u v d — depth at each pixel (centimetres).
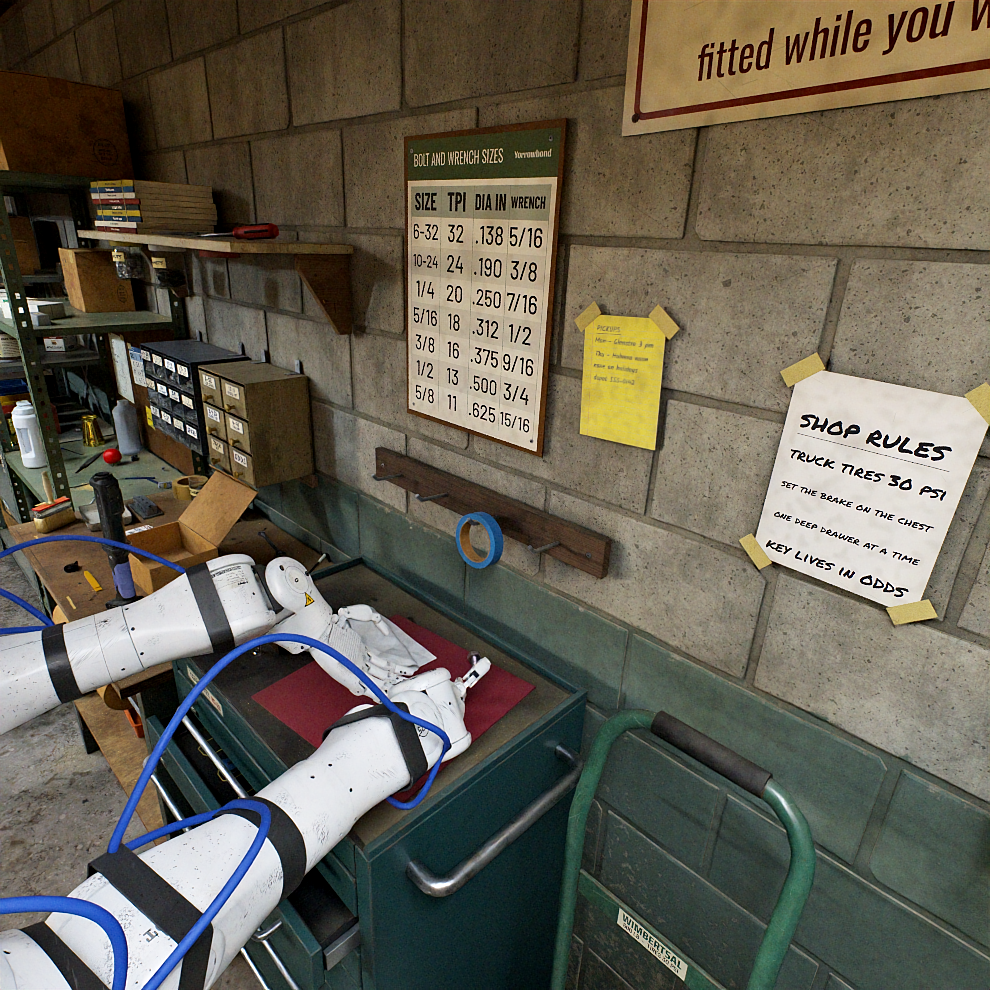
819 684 86.8
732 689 96.7
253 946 135.3
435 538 141.6
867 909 89.8
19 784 207.6
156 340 229.7
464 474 129.2
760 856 100.5
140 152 205.5
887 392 72.0
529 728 101.5
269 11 137.8
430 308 122.5
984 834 76.8
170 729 47.9
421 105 113.2
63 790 206.1
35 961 34.5
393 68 115.6
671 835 112.9
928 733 78.4
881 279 70.5
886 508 74.9
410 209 119.8
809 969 99.1
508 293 107.7
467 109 105.9
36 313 190.2
